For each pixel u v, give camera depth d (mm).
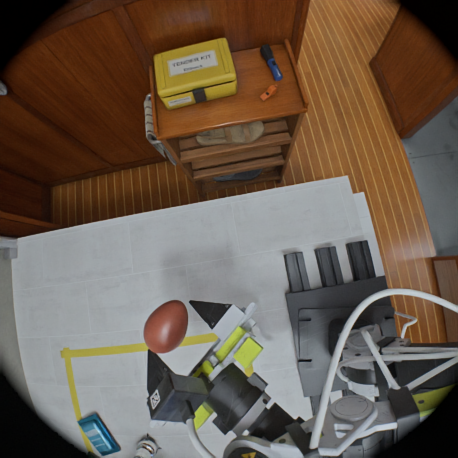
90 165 1321
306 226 587
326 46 1502
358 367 325
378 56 1343
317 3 1584
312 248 576
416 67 1063
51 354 579
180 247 603
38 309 604
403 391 203
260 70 730
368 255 524
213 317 307
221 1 576
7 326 570
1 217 683
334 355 207
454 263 1030
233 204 612
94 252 619
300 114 723
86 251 622
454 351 232
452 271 1048
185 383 214
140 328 575
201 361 295
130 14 563
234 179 1288
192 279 586
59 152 1127
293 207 598
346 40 1501
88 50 639
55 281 614
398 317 1176
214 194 1376
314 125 1402
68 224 1420
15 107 764
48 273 620
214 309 314
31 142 993
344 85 1437
